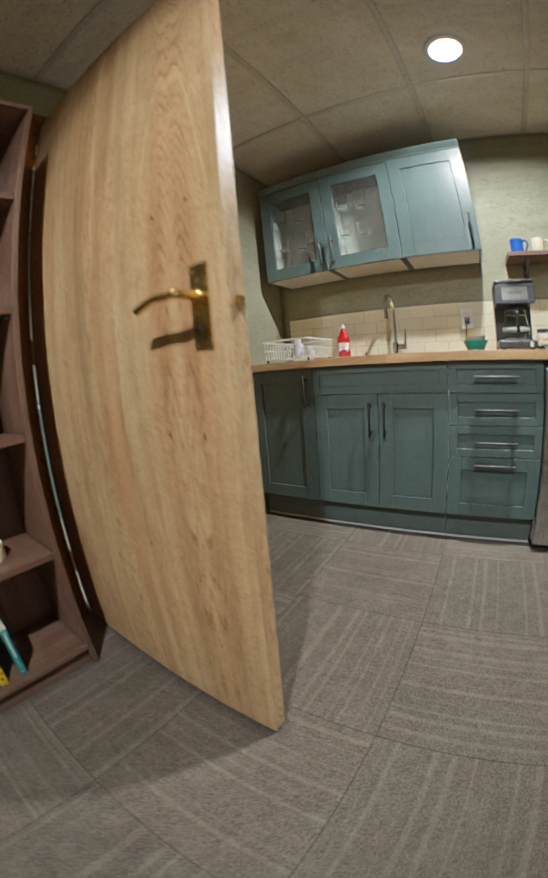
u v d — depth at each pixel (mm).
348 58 954
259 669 678
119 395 764
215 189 502
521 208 1427
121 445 799
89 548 1074
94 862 309
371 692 802
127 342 711
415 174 1494
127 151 614
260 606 629
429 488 1589
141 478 773
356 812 451
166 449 695
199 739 693
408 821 399
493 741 531
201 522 676
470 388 1391
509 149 1339
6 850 263
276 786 546
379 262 1762
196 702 824
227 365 559
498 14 492
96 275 748
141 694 846
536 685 642
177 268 585
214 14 417
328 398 1797
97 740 658
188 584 755
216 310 551
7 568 788
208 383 591
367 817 433
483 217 1575
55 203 850
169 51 485
